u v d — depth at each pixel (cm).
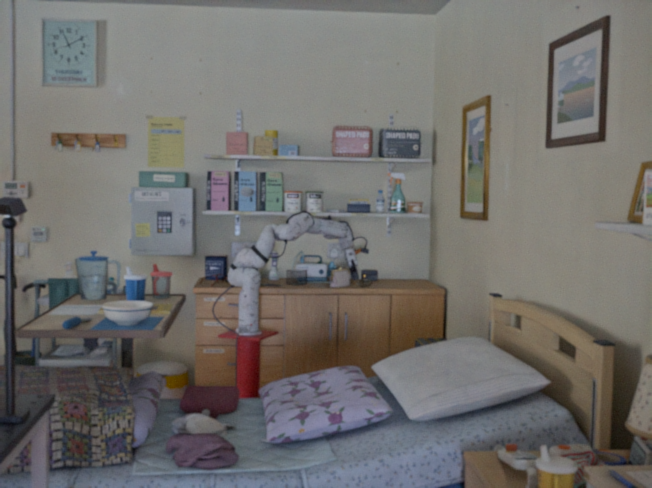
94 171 463.4
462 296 406.1
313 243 476.6
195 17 462.7
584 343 227.7
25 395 182.2
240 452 239.7
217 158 454.3
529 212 309.4
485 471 194.9
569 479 168.0
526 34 315.2
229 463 226.2
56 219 463.3
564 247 274.3
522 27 320.0
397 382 259.4
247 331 399.6
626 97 230.0
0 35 454.4
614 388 235.4
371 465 221.8
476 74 385.4
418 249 482.1
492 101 359.0
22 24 455.0
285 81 469.3
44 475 181.0
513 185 328.7
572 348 266.5
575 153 265.9
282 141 471.3
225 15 464.0
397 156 458.8
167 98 464.2
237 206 454.1
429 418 233.5
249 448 243.5
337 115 473.0
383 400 249.4
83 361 422.6
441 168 454.6
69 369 280.5
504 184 340.5
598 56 247.2
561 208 277.4
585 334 231.7
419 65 475.2
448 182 438.0
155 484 217.4
